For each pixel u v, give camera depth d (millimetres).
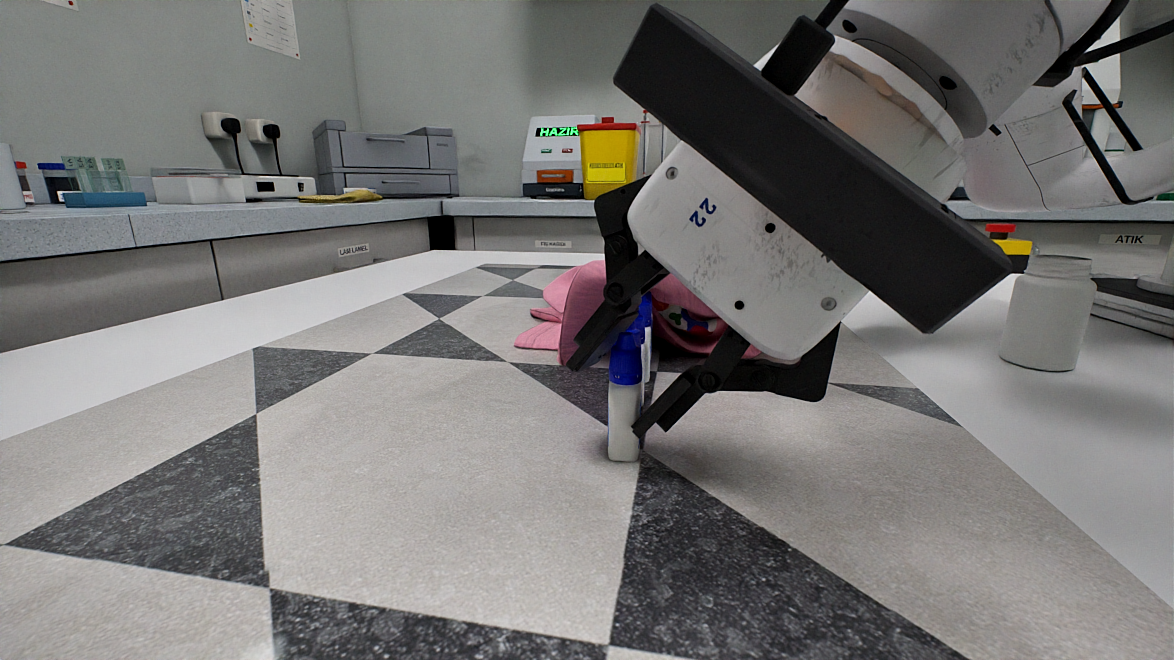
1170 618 163
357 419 306
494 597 172
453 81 1883
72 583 179
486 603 170
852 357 417
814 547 196
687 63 148
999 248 137
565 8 1742
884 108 174
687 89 151
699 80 148
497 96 1866
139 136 1203
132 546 197
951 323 525
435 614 165
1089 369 390
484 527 208
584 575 182
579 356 245
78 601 171
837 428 293
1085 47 158
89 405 329
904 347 446
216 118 1345
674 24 147
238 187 1064
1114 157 374
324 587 177
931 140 172
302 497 229
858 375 376
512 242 1342
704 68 146
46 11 1021
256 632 159
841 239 140
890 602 170
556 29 1766
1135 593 173
